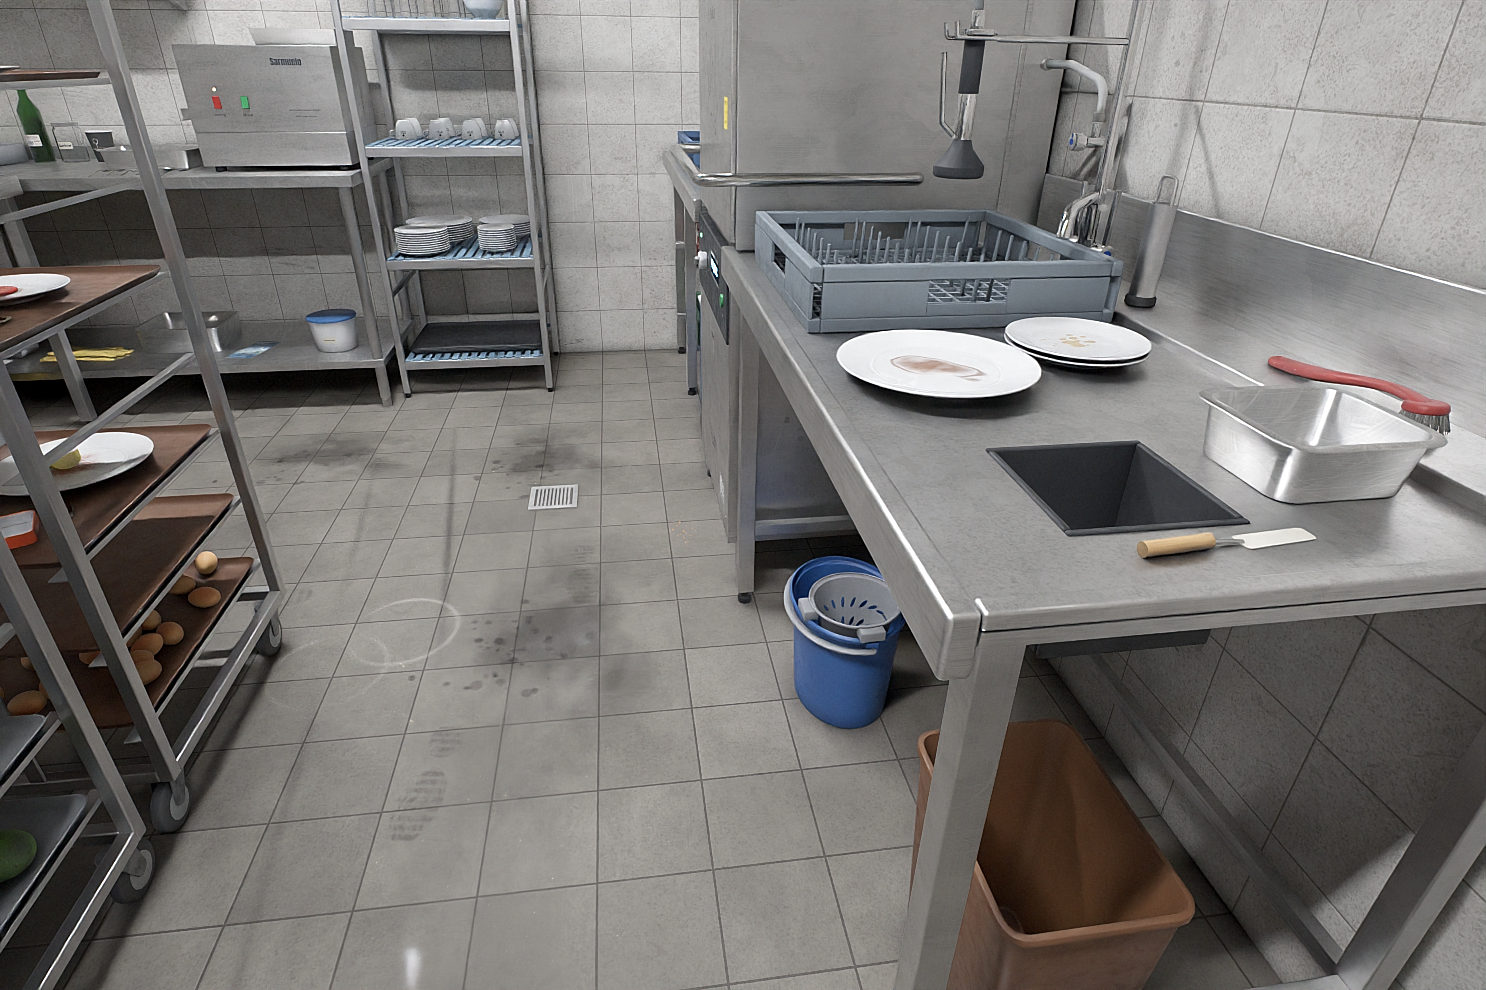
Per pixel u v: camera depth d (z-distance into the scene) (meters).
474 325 3.621
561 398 3.324
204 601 1.653
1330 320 1.053
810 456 1.981
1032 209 1.791
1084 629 0.599
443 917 1.315
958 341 1.147
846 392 1.009
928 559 0.640
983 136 1.689
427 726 1.690
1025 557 0.677
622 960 1.256
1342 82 1.047
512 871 1.391
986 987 0.968
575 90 3.326
